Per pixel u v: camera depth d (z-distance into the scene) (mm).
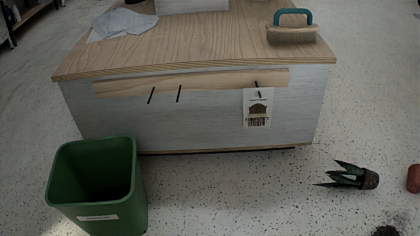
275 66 784
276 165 1041
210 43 839
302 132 965
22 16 2642
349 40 1842
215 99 863
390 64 1579
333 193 917
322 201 898
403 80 1433
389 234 739
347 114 1231
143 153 1030
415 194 846
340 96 1339
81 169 879
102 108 880
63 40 2206
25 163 1100
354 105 1278
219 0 1036
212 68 788
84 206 652
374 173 876
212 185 992
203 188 984
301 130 958
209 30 917
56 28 2523
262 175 1011
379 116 1204
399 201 840
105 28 1021
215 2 1042
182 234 846
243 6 1100
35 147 1181
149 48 845
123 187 962
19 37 2562
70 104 865
